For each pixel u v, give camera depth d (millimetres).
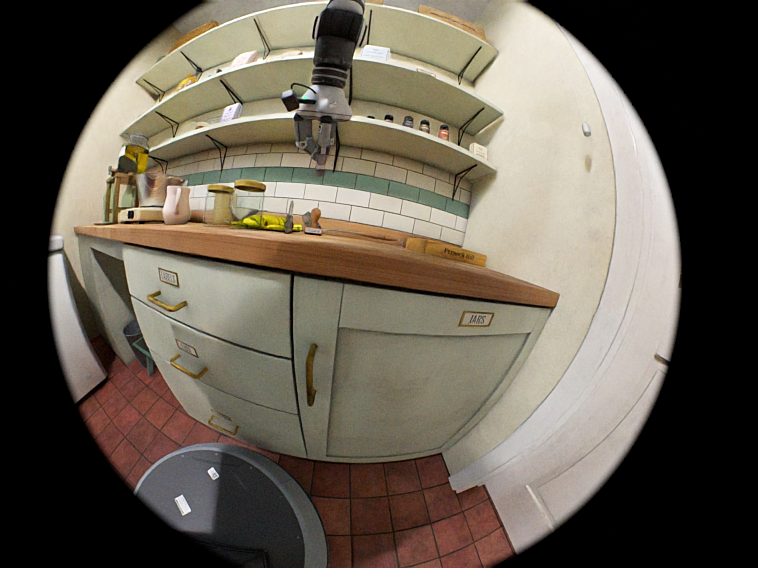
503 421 302
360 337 244
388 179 659
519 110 292
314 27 65
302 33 280
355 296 216
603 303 126
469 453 351
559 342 230
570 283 228
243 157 570
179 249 170
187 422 322
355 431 328
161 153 365
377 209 693
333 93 158
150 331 214
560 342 227
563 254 253
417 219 712
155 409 255
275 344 231
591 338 140
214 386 261
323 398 269
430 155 558
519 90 244
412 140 484
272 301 212
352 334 241
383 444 366
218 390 266
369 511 233
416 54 411
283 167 610
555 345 240
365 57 295
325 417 289
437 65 452
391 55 442
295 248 187
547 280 303
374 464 441
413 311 228
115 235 128
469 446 371
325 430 309
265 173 608
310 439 325
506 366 308
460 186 677
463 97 377
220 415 301
